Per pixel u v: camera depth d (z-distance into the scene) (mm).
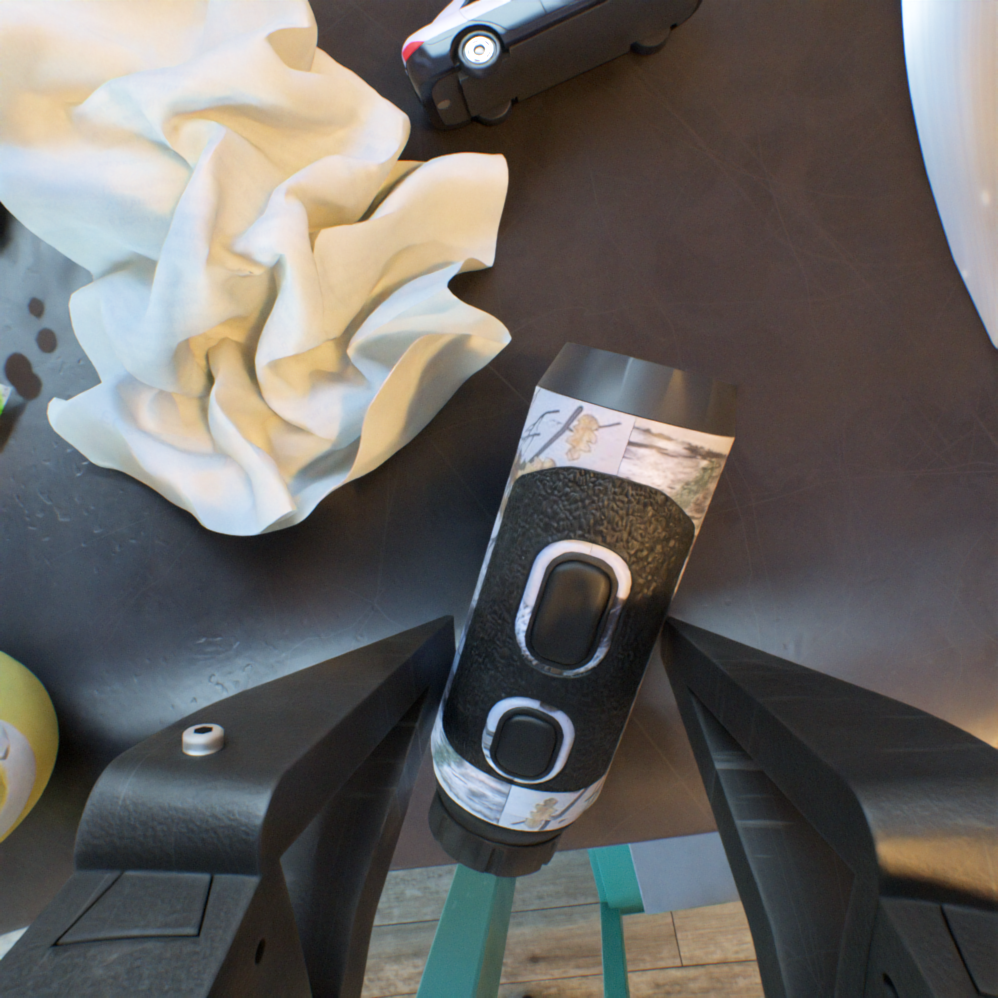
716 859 843
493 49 156
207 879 66
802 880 93
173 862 67
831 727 80
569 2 153
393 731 118
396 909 1148
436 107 172
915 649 175
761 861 95
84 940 62
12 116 161
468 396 186
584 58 172
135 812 68
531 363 184
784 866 95
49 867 202
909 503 175
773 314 177
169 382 165
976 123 169
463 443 186
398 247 179
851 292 175
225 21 162
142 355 158
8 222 198
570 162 181
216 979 58
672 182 179
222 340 174
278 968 71
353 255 166
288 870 97
